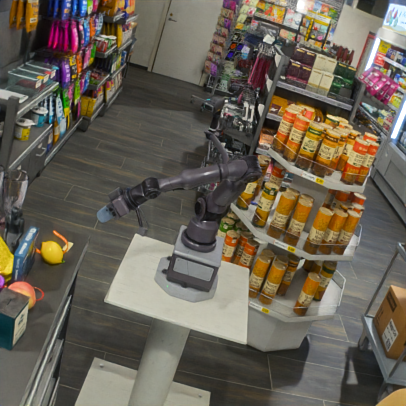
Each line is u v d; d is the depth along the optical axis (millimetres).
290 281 2905
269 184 2703
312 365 3009
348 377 2995
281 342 3000
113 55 6086
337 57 5401
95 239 3552
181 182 1508
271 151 2792
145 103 7007
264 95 4187
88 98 5336
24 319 1225
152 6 8516
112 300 1723
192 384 2586
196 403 2455
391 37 7277
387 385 2774
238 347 2970
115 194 1522
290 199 2607
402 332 2852
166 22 8606
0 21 2985
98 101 5575
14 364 1155
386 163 6491
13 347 1202
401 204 5806
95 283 3105
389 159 6429
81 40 3953
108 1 4835
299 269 3292
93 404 2251
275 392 2707
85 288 3030
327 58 3954
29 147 3438
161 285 1874
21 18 2719
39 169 3923
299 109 2824
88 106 5303
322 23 7354
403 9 7011
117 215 1507
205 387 2594
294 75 3888
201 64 8913
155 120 6434
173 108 7191
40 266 1532
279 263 2769
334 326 3462
